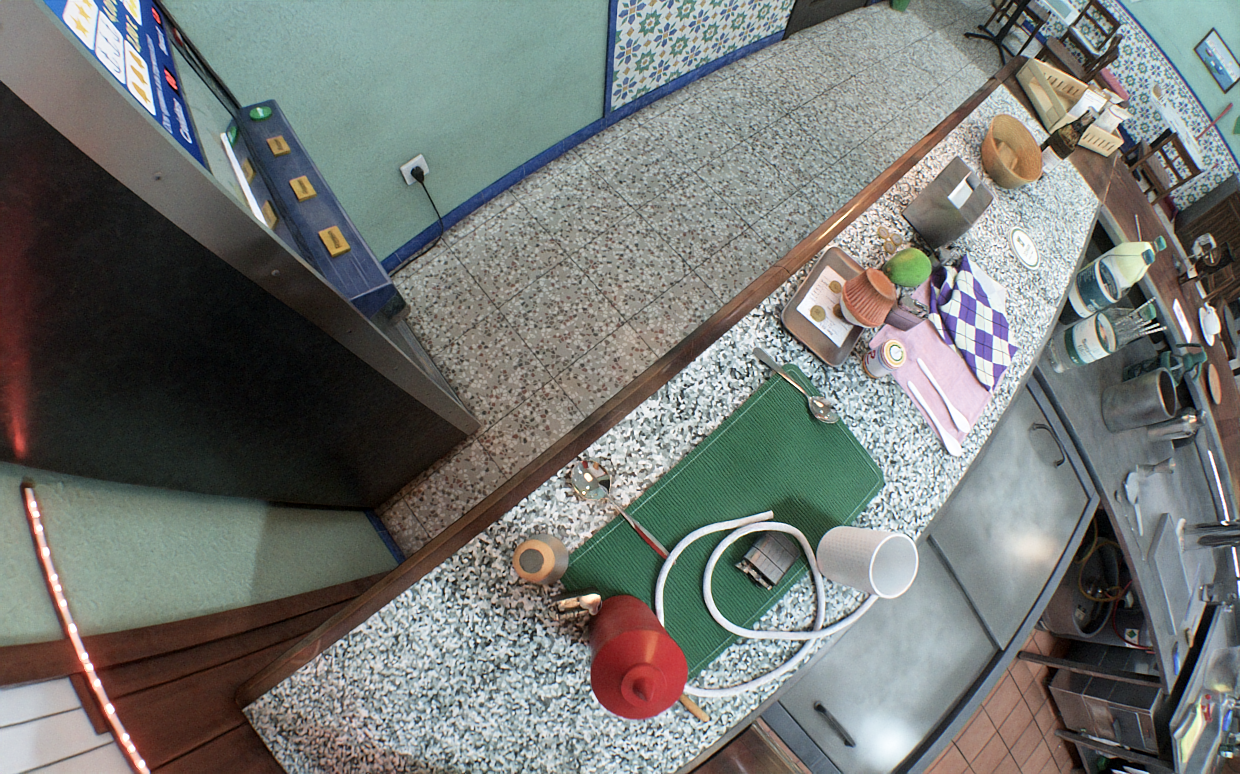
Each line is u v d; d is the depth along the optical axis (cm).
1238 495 52.3
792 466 58.1
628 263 181.4
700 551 55.7
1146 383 64.7
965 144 73.5
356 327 71.9
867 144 199.8
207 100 56.3
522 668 52.6
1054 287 65.9
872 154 198.2
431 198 164.7
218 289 45.6
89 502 46.1
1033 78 75.5
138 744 30.1
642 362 172.0
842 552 49.4
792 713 70.9
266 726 49.1
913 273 60.1
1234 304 163.1
